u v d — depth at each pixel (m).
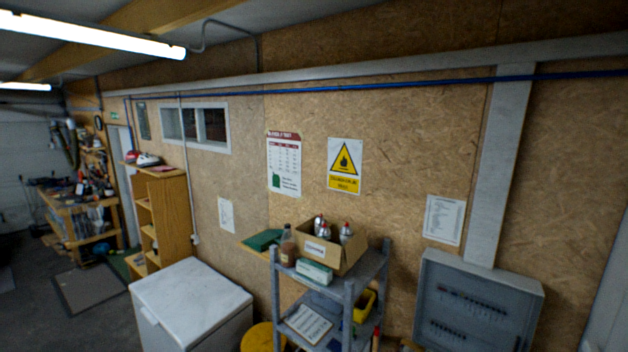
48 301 2.927
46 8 1.143
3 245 4.107
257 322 2.135
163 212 2.258
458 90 0.938
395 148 1.124
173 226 2.352
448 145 0.994
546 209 0.853
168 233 2.324
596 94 0.734
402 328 1.287
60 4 1.097
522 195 0.885
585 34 0.725
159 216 2.235
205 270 2.216
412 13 0.979
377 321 1.260
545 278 0.892
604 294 0.772
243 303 1.851
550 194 0.839
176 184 2.316
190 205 2.461
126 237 4.023
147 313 1.763
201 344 1.597
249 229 1.935
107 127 3.582
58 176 4.889
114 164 3.728
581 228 0.810
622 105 0.709
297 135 1.454
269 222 1.770
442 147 1.009
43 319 2.676
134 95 2.754
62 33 0.829
